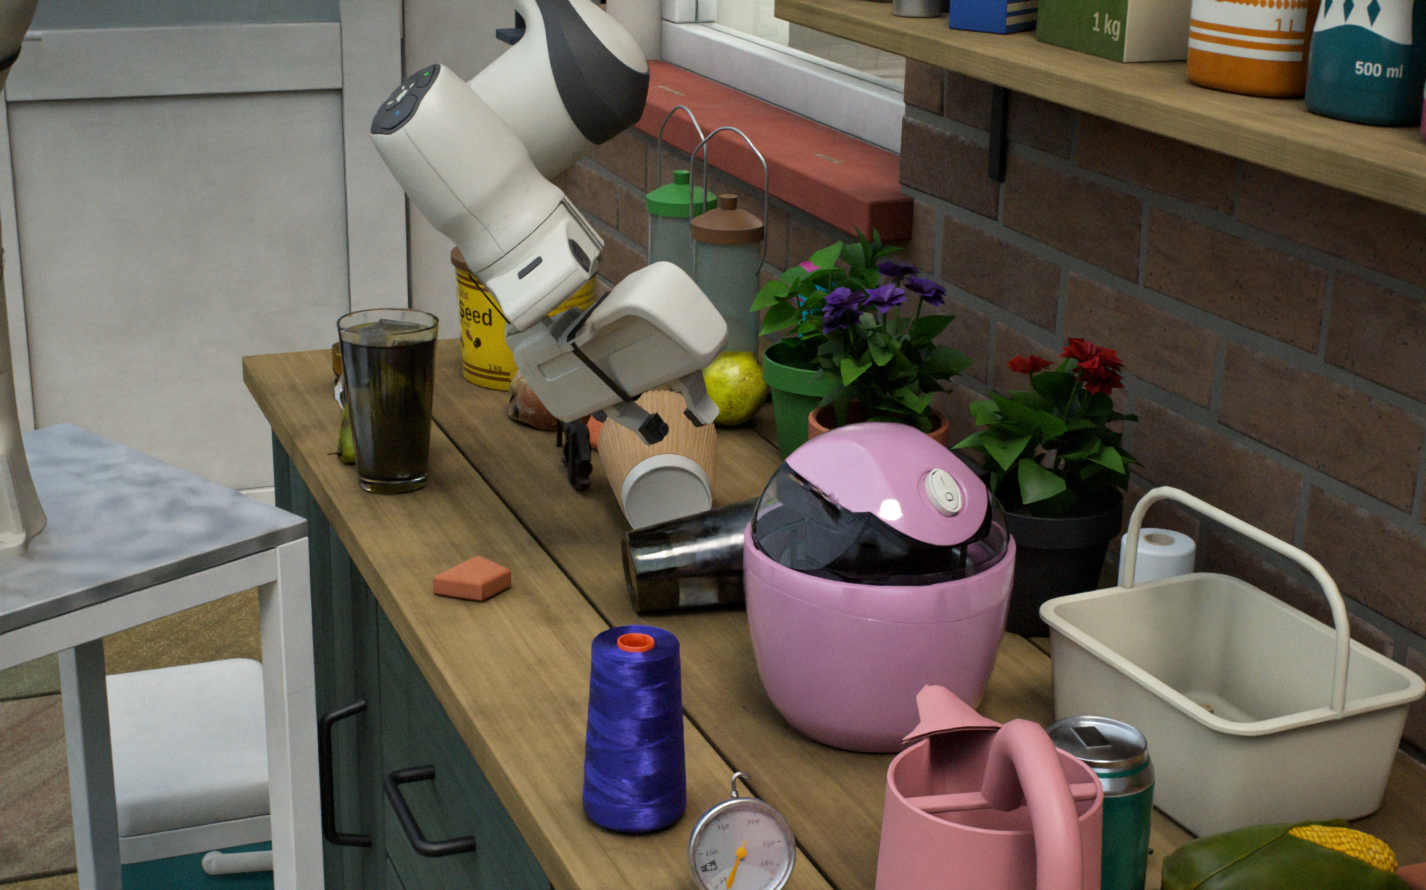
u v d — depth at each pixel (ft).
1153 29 4.642
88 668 6.822
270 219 12.647
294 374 7.074
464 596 5.218
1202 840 3.750
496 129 4.812
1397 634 4.522
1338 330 4.589
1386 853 3.801
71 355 12.484
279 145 12.529
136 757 8.366
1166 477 5.290
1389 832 4.171
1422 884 3.865
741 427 6.597
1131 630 4.611
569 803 4.233
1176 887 3.704
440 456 6.283
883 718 4.367
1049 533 4.912
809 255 7.223
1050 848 3.060
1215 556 5.120
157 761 8.336
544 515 5.815
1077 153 5.527
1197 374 5.122
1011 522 4.935
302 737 6.048
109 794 7.001
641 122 8.257
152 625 12.391
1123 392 5.443
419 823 5.601
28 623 5.275
